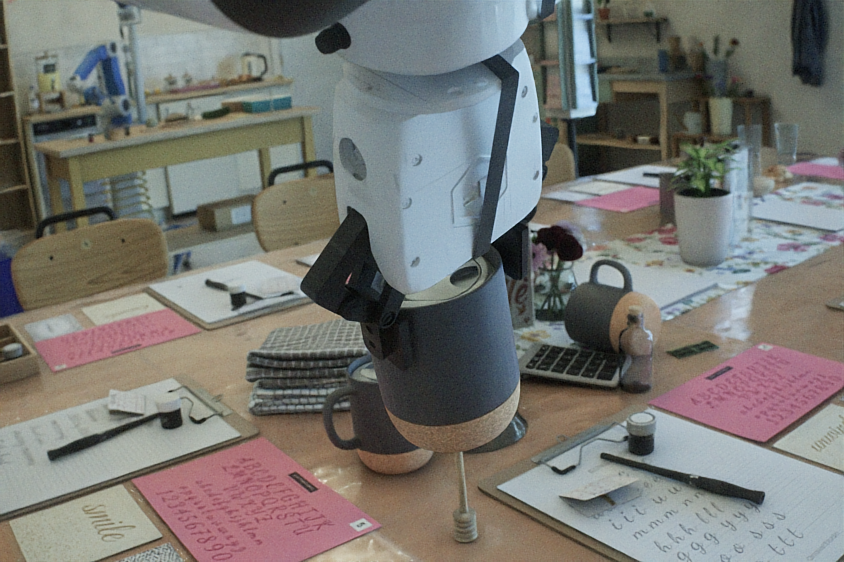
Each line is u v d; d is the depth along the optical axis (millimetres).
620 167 6557
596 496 734
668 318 1211
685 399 952
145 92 6207
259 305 1412
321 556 715
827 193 1925
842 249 1475
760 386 962
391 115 345
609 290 1092
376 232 380
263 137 4020
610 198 2032
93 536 752
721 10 5466
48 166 3898
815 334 1101
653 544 681
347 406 1001
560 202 2037
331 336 1056
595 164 6766
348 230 387
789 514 695
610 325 1060
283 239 2237
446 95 343
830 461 778
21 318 1458
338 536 742
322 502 802
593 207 1958
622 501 750
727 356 1062
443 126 355
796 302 1229
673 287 1320
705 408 924
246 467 879
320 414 999
